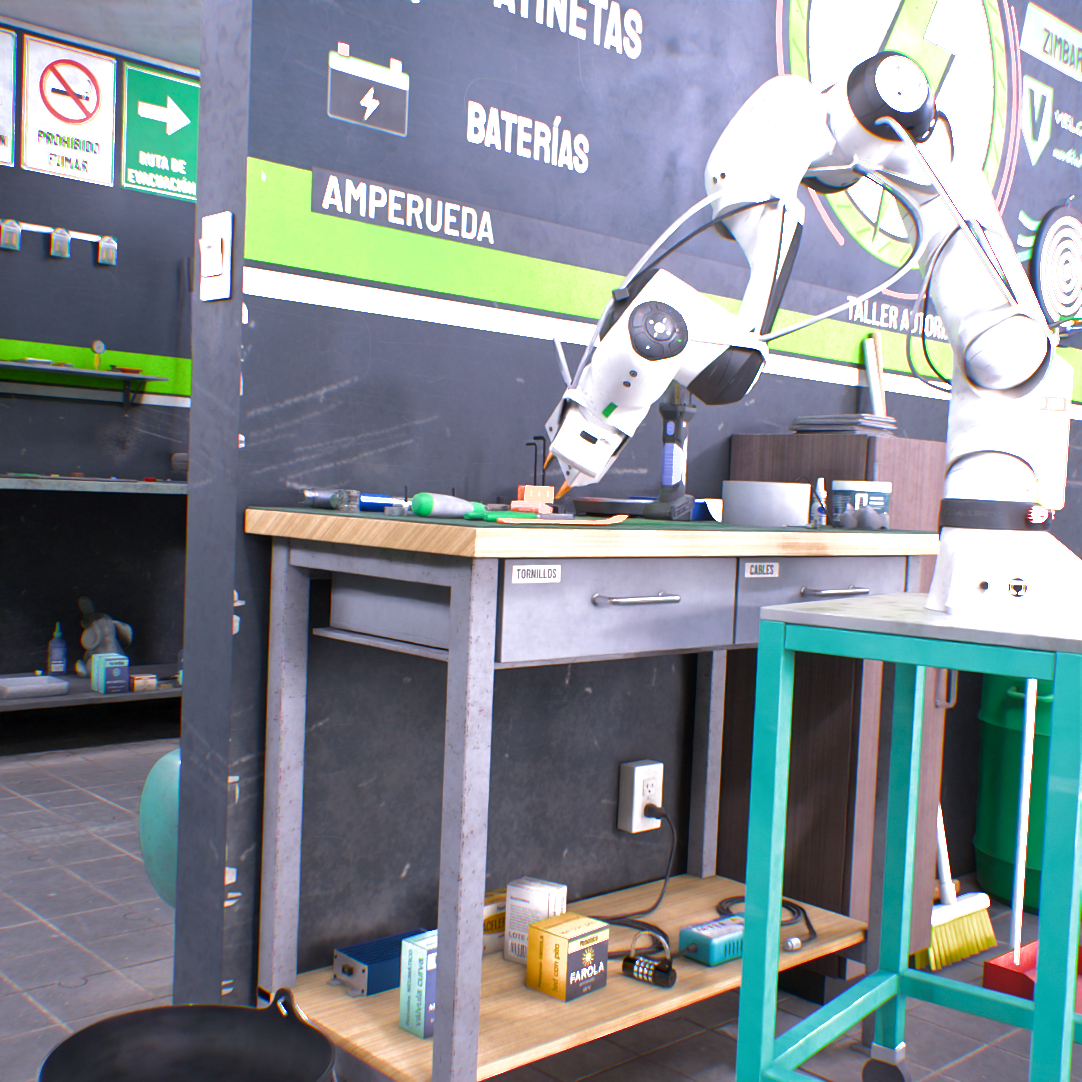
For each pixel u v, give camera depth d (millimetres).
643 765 2304
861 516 1978
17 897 2717
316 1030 1604
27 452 4511
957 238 1583
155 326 4801
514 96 2045
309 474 1835
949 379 2986
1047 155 3231
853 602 1696
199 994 1841
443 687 2027
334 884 1911
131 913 2647
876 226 2744
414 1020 1661
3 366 4350
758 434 2411
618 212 2220
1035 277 3202
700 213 2363
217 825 1802
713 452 2432
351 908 1935
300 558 1727
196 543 1843
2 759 3973
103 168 4625
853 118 1547
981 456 1588
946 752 3090
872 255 2743
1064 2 3238
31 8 4268
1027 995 2356
